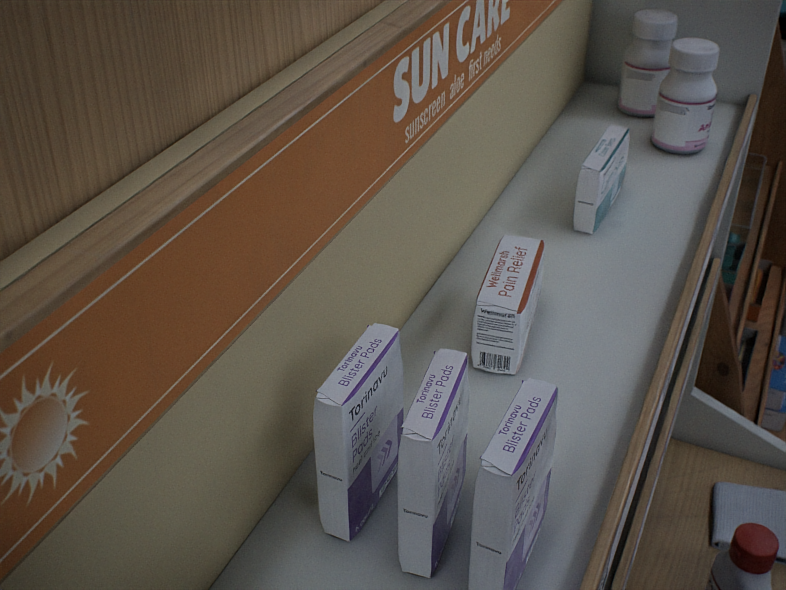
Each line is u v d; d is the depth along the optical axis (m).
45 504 0.310
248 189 0.384
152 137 0.373
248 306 0.407
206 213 0.359
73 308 0.300
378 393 0.478
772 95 1.761
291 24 0.452
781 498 1.122
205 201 0.356
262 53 0.434
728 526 1.089
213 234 0.367
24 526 0.303
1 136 0.301
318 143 0.432
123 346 0.330
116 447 0.340
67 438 0.312
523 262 0.628
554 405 0.457
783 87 1.745
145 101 0.364
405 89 0.514
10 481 0.291
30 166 0.315
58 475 0.313
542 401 0.442
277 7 0.437
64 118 0.325
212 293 0.377
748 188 1.758
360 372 0.462
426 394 0.447
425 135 0.560
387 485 0.528
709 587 0.928
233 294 0.392
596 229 0.761
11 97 0.301
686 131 0.857
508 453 0.414
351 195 0.480
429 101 0.553
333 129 0.444
